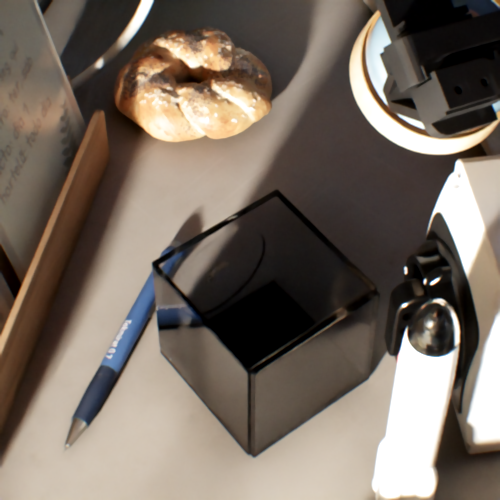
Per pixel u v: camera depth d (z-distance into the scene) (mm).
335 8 844
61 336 670
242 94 753
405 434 546
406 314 594
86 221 722
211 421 639
